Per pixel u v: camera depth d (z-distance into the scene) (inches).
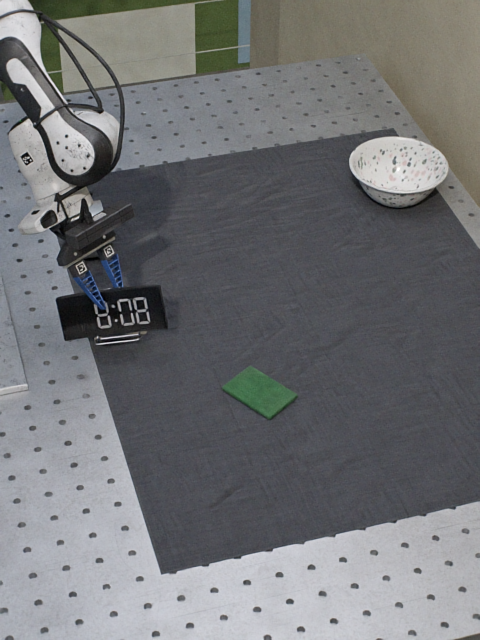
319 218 101.81
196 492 79.76
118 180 105.45
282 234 100.14
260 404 85.28
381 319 92.55
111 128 82.22
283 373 88.09
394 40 119.60
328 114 113.72
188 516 78.28
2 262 97.05
